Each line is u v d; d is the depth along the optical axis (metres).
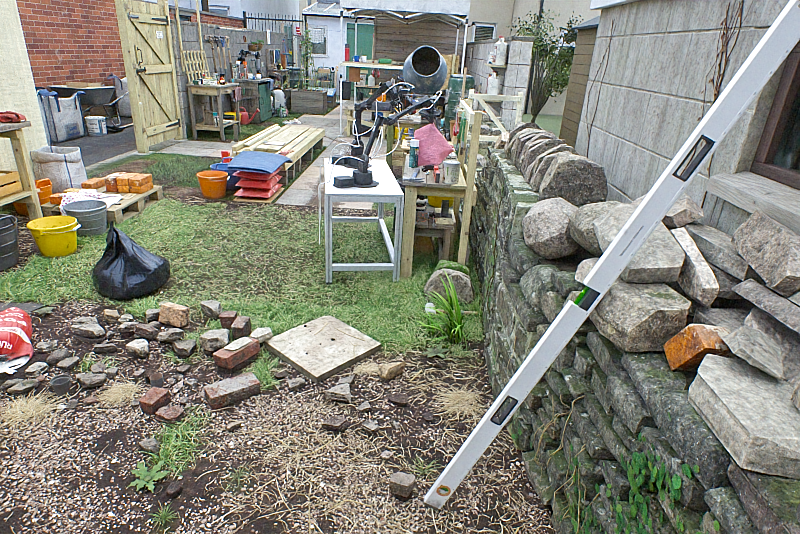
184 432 1.956
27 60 4.352
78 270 3.260
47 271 3.197
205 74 7.892
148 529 1.593
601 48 2.748
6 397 2.120
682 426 1.021
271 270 3.436
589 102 2.884
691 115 1.807
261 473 1.819
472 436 1.589
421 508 1.724
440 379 2.409
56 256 3.423
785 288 1.144
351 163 3.705
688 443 1.002
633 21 2.355
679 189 1.252
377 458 1.921
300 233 4.143
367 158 3.186
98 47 8.658
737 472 0.895
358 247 3.907
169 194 4.936
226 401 2.136
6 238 3.146
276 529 1.617
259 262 3.552
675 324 1.260
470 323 2.877
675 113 1.919
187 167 5.786
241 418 2.086
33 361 2.361
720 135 1.197
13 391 2.077
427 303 3.002
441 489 1.705
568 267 1.968
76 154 4.426
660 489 1.089
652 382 1.202
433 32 9.963
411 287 3.241
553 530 1.675
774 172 1.434
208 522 1.630
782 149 1.467
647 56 2.185
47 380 2.239
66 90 7.453
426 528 1.653
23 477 1.748
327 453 1.930
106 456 1.859
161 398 2.087
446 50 10.090
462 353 2.604
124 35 5.969
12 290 2.960
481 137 4.892
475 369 2.500
